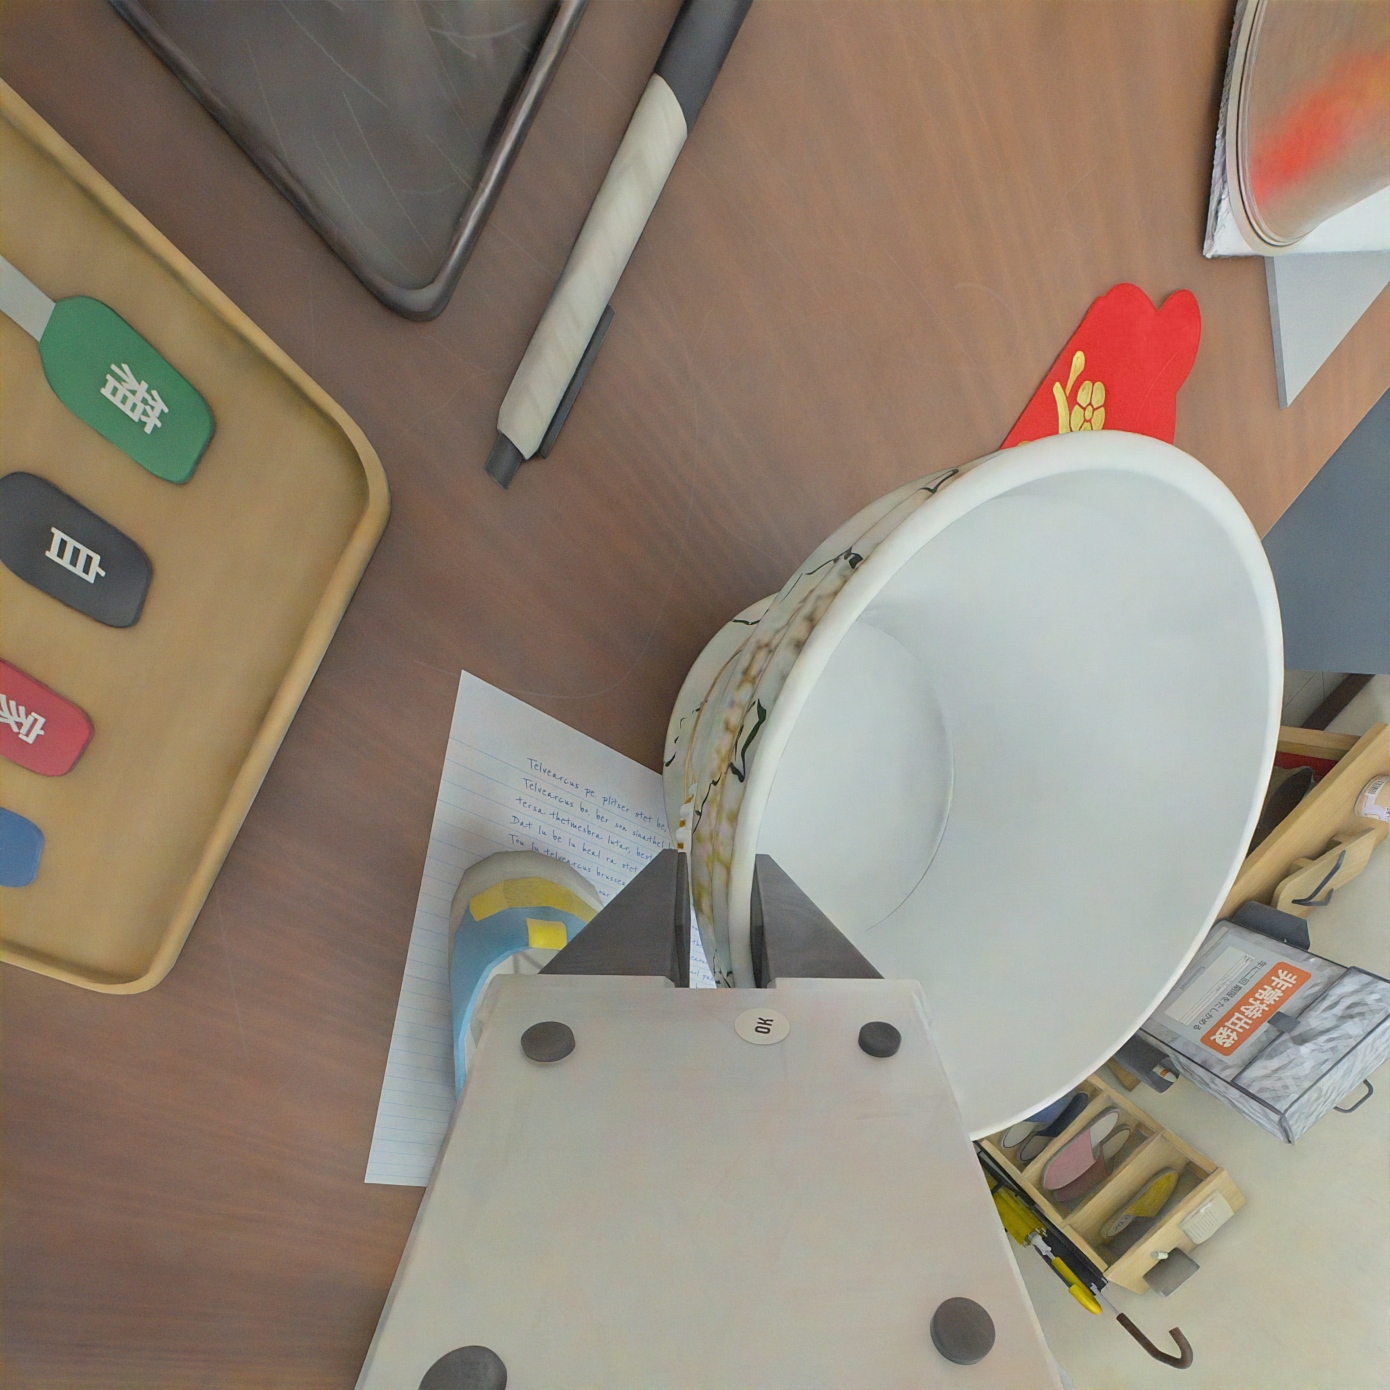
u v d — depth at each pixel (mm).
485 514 187
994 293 208
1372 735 1228
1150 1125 1312
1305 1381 1199
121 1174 250
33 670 166
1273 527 1132
